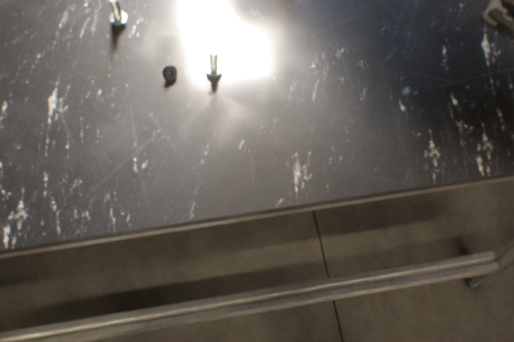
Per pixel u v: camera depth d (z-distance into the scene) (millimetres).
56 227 816
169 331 1673
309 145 878
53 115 876
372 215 1823
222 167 859
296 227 1798
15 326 1658
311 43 941
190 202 838
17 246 805
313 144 879
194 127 880
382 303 1728
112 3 892
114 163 854
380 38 950
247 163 863
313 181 858
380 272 1532
